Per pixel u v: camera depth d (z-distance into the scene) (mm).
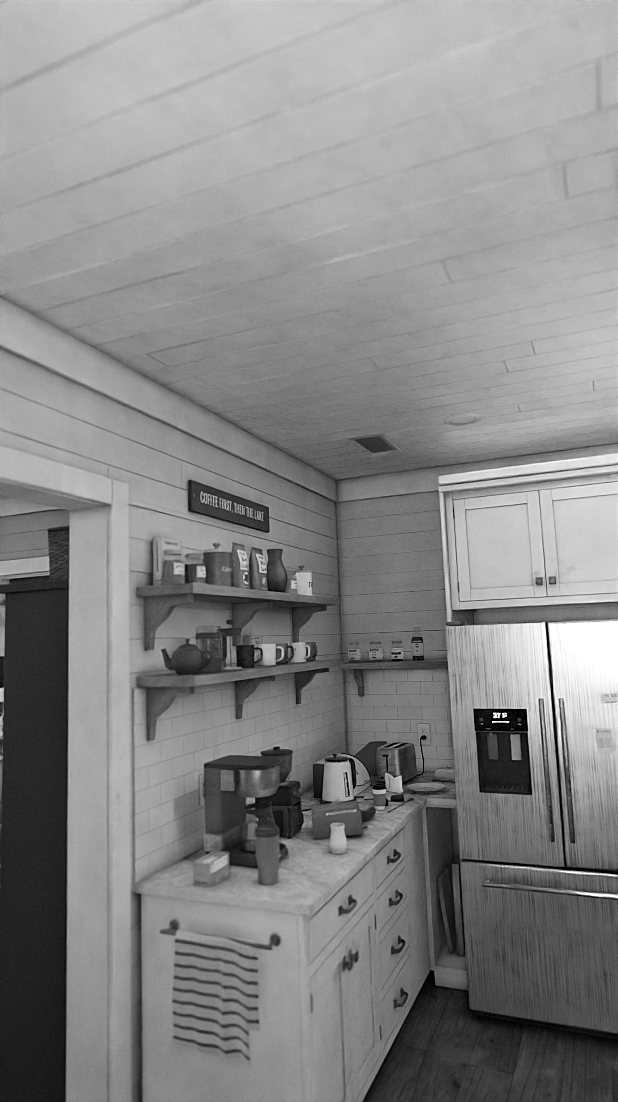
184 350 2423
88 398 2355
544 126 1412
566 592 3297
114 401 2484
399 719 4187
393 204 1649
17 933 2492
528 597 3363
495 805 3126
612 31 1193
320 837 2790
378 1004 2676
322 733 3961
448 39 1197
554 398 3072
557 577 3320
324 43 1196
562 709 3001
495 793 3133
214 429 3088
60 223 1673
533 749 3087
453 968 3346
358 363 2597
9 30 1147
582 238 1822
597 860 2943
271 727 3382
